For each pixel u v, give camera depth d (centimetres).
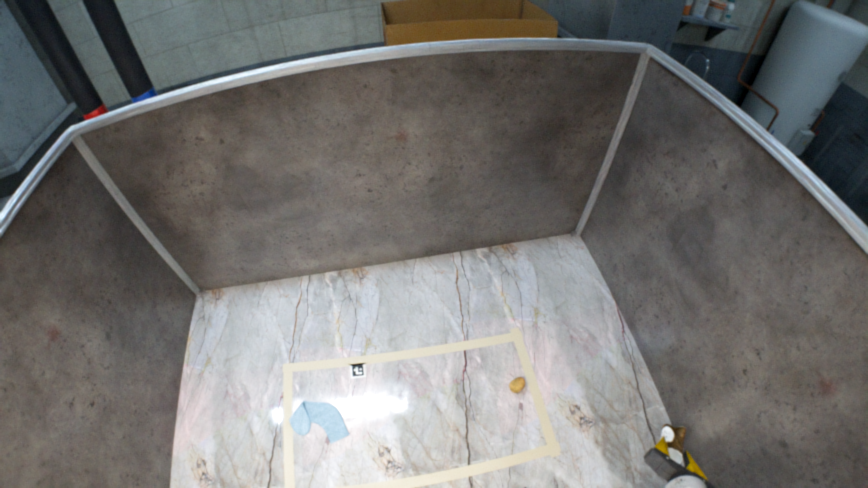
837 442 36.1
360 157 91.6
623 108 89.3
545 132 93.7
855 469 32.3
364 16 155.5
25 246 51.2
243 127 78.2
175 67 153.9
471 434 90.0
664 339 87.9
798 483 42.3
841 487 34.0
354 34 162.0
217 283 122.4
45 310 54.4
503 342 106.9
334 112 80.1
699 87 61.1
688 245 75.7
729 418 62.7
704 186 67.6
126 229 86.9
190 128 74.9
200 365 105.2
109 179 78.6
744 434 57.6
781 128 177.5
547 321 110.3
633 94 83.9
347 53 69.2
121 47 63.5
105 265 76.2
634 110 87.1
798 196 44.1
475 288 120.1
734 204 59.6
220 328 114.1
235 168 86.7
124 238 85.5
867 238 31.7
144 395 81.5
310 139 84.6
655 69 74.6
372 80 75.4
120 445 66.7
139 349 84.3
